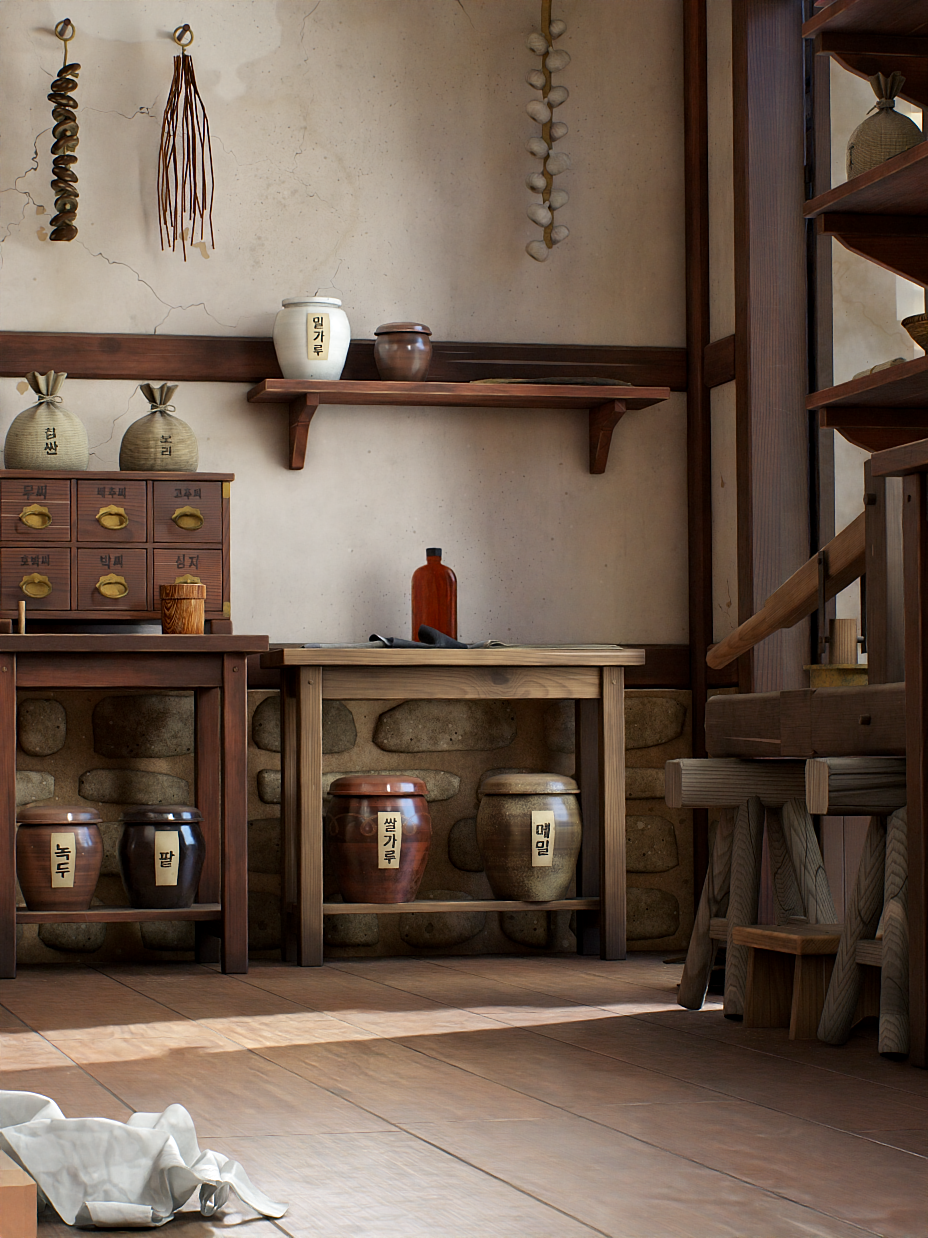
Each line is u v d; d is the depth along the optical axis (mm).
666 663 6701
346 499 6575
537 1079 3979
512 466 6660
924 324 4812
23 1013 5087
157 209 6513
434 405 6608
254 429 6538
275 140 6576
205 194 6474
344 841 6275
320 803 6219
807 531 6453
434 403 6571
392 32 6643
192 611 6010
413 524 6605
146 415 6266
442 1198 2900
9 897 5914
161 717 6436
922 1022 4080
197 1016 5005
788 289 6467
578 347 6692
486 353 6642
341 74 6614
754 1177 3032
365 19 6631
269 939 6467
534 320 6685
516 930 6585
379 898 6281
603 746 6358
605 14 6751
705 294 6712
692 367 6721
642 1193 2925
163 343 6488
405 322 6441
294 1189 2967
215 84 6552
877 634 4351
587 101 6734
